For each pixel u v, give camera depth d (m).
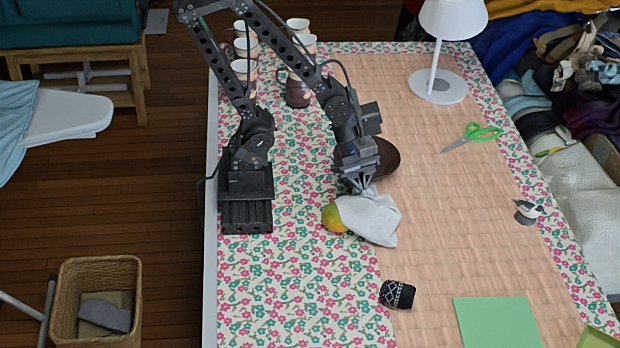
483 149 1.814
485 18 1.823
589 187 1.934
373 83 2.043
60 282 2.140
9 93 1.711
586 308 1.407
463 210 1.626
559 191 1.992
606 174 1.981
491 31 2.451
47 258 2.451
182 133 3.061
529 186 1.708
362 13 4.039
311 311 1.379
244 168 1.536
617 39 2.388
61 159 2.887
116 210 2.661
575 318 1.382
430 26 1.831
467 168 1.749
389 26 3.927
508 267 1.488
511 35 2.392
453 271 1.474
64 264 2.193
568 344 1.331
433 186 1.689
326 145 1.804
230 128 1.845
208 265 1.467
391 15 4.036
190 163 2.901
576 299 1.426
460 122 1.906
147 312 2.286
